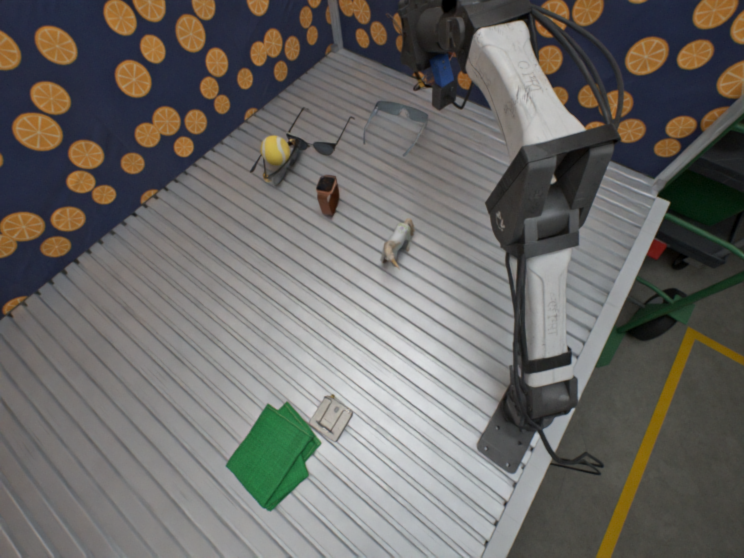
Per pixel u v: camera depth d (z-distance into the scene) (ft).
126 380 2.030
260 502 1.649
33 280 2.270
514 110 1.153
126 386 2.040
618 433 4.179
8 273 2.132
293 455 1.745
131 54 2.048
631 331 4.507
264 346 2.086
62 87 1.873
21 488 1.803
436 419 1.868
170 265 2.366
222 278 2.305
